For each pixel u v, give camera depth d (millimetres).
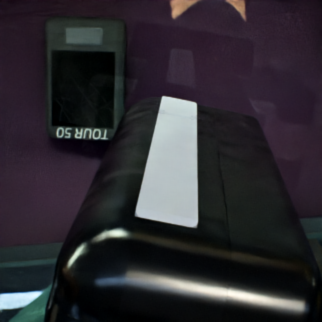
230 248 76
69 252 75
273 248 77
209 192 92
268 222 85
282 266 74
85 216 83
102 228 76
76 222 84
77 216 88
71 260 74
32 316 99
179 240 75
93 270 72
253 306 71
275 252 76
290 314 71
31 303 102
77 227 81
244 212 87
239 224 83
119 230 75
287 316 71
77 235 77
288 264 75
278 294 72
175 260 73
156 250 73
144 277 71
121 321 70
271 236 81
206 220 82
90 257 73
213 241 76
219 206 88
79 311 71
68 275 73
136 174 94
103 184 94
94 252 73
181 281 71
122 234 74
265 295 71
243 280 72
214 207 87
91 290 71
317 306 72
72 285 72
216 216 84
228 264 73
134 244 73
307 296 72
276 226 85
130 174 94
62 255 76
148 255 73
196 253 74
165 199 85
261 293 71
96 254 73
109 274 71
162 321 70
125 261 72
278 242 79
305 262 75
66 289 73
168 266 72
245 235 80
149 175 93
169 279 71
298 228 86
